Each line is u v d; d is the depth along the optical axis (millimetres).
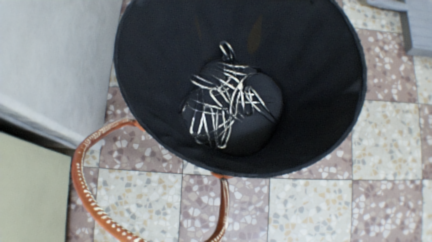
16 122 516
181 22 686
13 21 387
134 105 526
